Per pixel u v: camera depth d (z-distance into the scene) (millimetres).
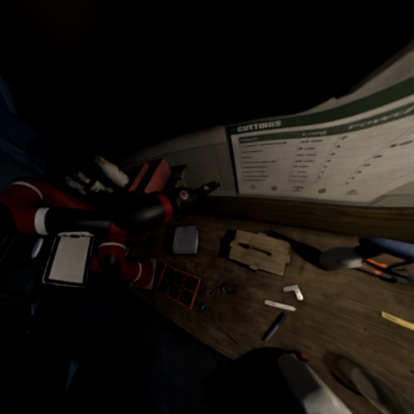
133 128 418
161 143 444
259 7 140
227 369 969
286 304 444
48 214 301
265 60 168
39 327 1833
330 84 166
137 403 1128
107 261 522
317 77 165
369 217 316
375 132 189
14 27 90
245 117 266
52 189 402
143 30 57
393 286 328
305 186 355
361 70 137
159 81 253
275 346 398
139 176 505
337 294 374
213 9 149
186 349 1207
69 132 169
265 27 147
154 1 50
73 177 795
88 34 75
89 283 2498
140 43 62
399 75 153
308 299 413
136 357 1388
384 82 157
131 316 1695
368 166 230
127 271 640
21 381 1796
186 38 175
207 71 208
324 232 474
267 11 141
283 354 361
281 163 329
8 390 1954
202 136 362
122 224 407
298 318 404
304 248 493
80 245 515
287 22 142
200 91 249
